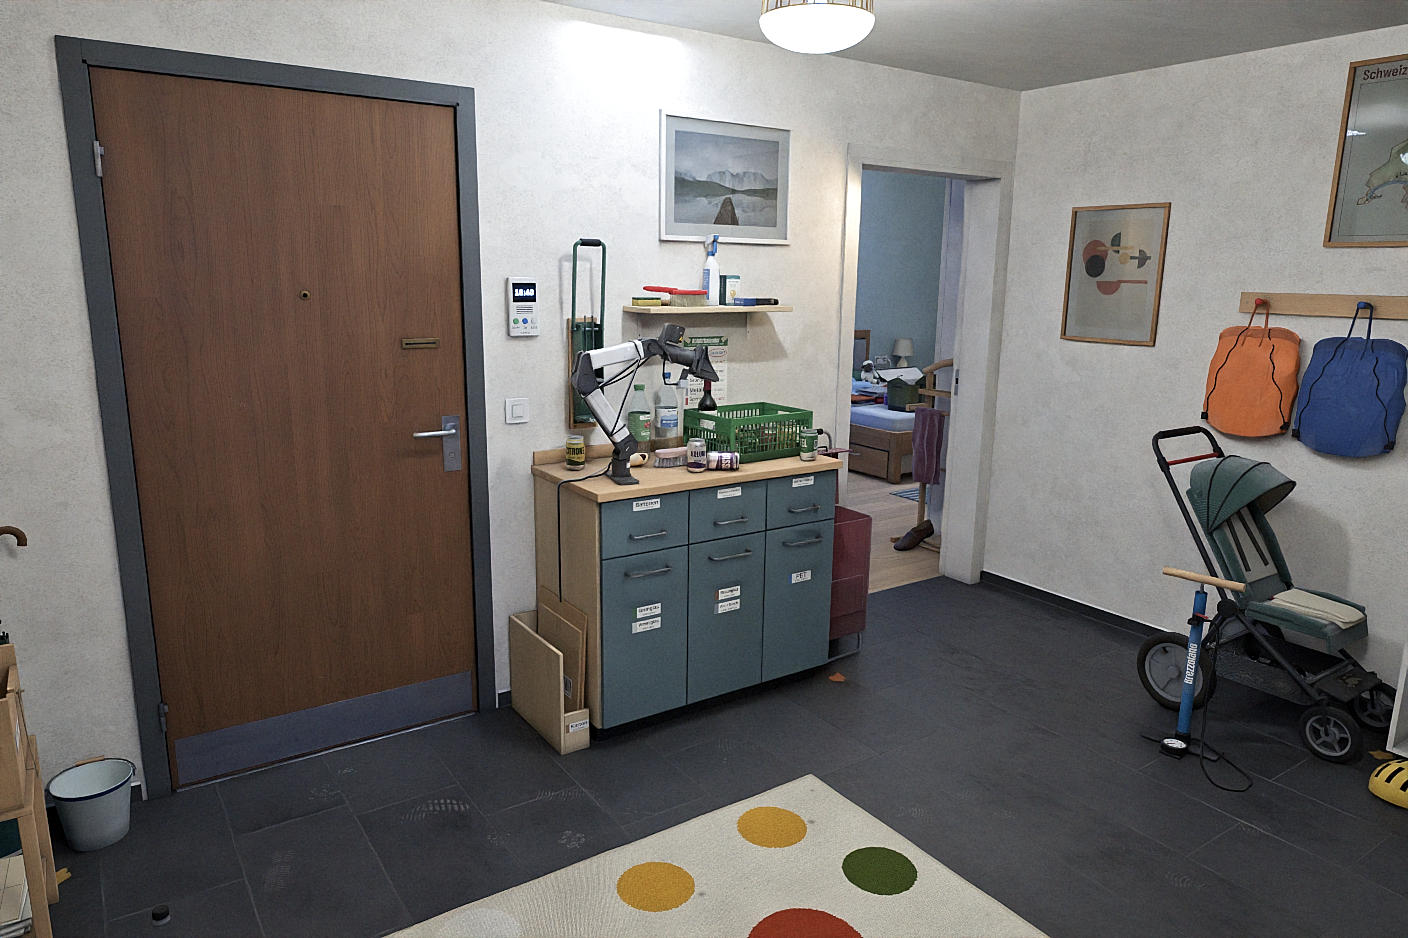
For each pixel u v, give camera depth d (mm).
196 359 2675
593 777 2971
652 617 3137
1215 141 3729
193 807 2774
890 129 4012
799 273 3871
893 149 4024
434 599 3217
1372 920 2362
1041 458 4561
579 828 2699
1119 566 4276
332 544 2987
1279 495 3503
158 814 2736
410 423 3060
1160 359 4012
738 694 3517
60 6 2361
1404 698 3061
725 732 3273
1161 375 4016
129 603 2678
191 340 2659
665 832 2671
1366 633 3288
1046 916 2358
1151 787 2962
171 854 2552
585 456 3430
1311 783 3000
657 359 3554
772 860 2558
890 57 3777
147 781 2790
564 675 3225
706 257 3597
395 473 3061
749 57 3545
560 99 3151
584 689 3174
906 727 3329
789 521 3411
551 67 3113
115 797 2566
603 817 2755
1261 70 3562
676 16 3215
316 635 3010
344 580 3030
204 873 2475
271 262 2740
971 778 2999
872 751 3159
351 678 3101
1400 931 2324
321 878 2462
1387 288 3300
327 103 2749
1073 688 3665
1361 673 3301
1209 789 2956
